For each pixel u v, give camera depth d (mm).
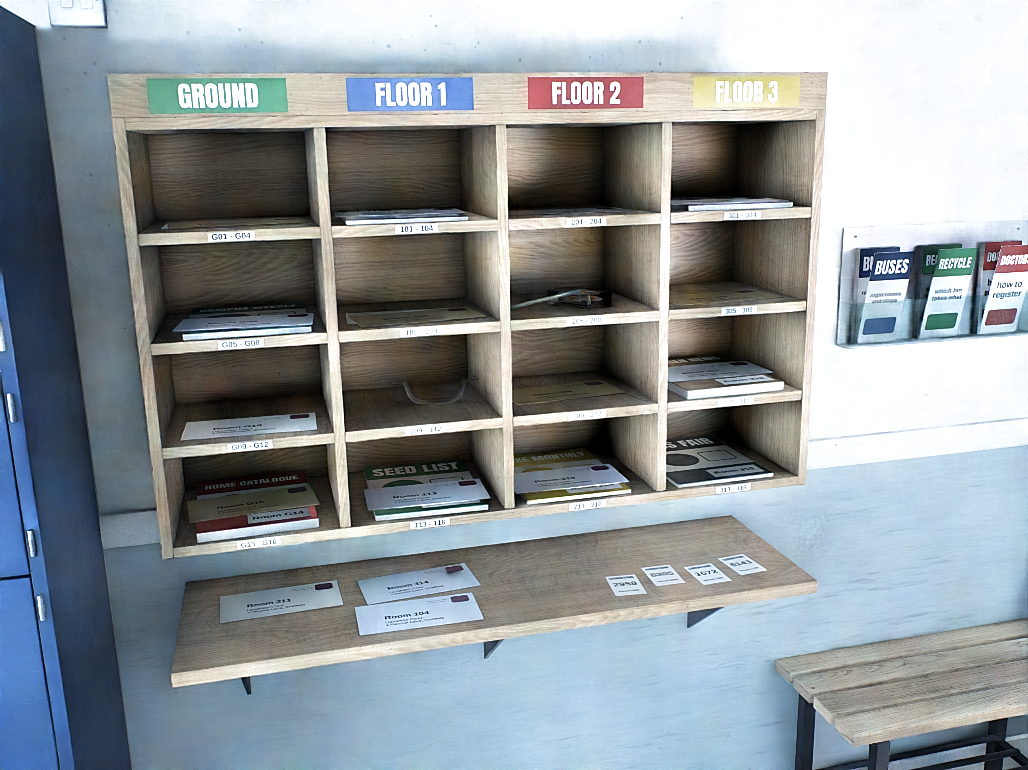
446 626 1708
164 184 1733
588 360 2015
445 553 2017
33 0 1624
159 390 1582
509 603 1789
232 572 1932
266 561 1944
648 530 2114
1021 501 2398
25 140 1489
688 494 1809
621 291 1890
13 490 1361
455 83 1534
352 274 1852
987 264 2189
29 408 1380
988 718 2082
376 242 1850
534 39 1846
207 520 1653
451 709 2126
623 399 1787
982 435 2302
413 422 1666
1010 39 2103
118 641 1905
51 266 1599
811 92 1691
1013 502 2393
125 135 1431
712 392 1787
